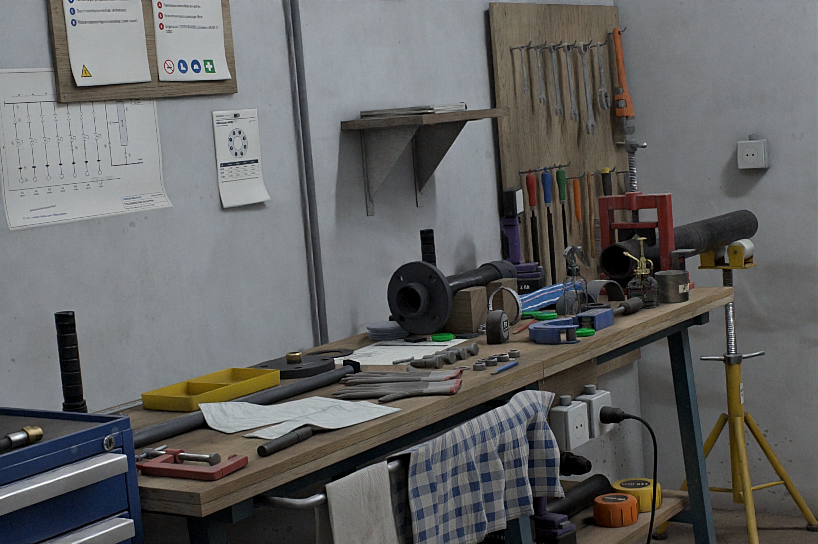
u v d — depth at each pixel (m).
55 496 1.960
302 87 3.317
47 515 1.949
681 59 4.578
